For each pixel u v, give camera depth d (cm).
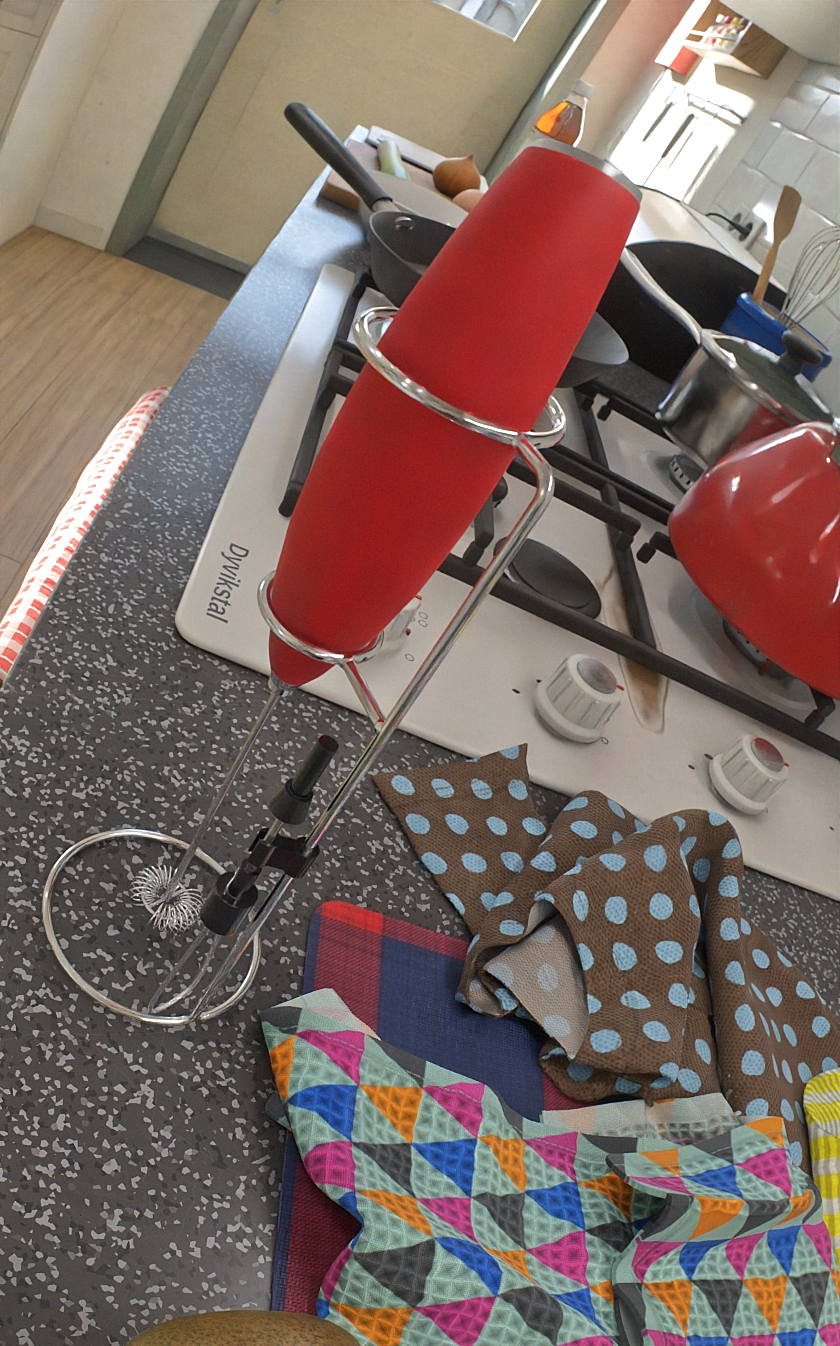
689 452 81.6
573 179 16.8
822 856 55.7
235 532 50.4
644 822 50.0
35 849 32.6
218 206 310.4
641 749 54.2
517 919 39.3
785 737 63.9
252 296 75.7
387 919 38.0
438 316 18.6
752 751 55.6
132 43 248.3
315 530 21.7
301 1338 18.7
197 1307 23.9
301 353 70.2
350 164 81.5
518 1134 32.8
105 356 244.4
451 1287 25.0
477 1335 24.9
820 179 126.4
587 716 49.6
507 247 17.6
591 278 18.0
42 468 199.1
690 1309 28.1
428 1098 31.4
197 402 59.3
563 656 57.1
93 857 33.6
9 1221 23.1
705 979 41.5
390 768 44.5
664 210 122.3
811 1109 38.4
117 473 81.2
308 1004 32.8
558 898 38.1
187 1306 23.8
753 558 59.1
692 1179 30.9
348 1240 27.6
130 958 31.6
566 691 49.6
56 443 207.6
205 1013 31.1
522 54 275.2
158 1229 25.2
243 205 310.4
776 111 150.1
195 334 277.0
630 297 110.5
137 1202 25.5
